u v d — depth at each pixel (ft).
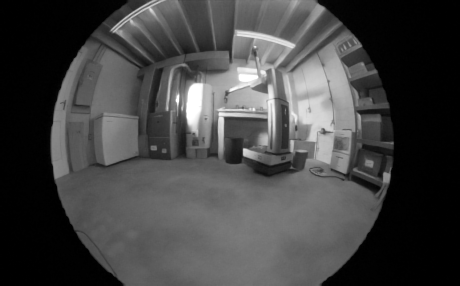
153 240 0.874
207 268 0.612
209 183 3.238
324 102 4.235
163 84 5.908
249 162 4.610
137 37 2.547
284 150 3.669
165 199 2.101
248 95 7.622
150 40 3.105
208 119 6.315
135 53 4.019
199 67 6.626
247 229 1.363
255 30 3.403
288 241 0.890
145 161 4.979
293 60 5.482
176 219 1.519
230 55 6.813
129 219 1.076
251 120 7.692
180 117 6.811
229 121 7.900
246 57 6.910
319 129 5.128
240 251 0.908
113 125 3.372
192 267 0.596
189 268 0.570
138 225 1.046
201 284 0.346
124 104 5.334
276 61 6.428
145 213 1.425
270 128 3.777
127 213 1.197
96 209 0.723
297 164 4.156
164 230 1.166
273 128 3.629
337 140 2.777
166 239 0.987
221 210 1.943
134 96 6.288
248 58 6.347
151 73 5.333
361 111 1.296
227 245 1.039
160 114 5.365
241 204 2.144
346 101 2.369
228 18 2.774
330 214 0.999
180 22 2.708
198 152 6.349
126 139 4.499
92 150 2.731
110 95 3.685
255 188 2.866
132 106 6.325
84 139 2.076
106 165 2.877
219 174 4.027
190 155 6.386
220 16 2.619
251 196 2.457
